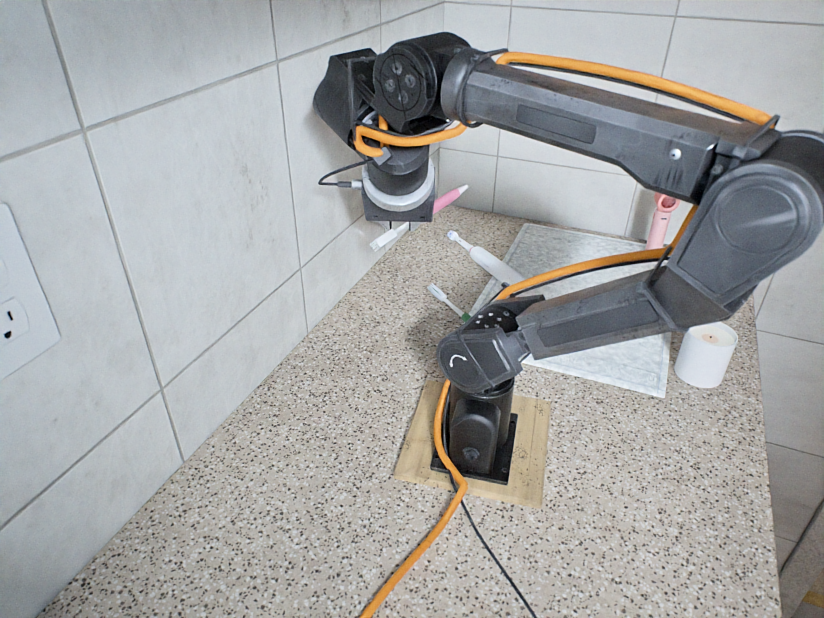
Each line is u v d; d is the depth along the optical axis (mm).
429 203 620
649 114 383
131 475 567
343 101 537
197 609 502
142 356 544
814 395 1113
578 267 531
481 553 547
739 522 577
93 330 487
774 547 555
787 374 1113
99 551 547
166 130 510
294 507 587
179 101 517
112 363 514
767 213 334
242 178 619
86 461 512
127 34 454
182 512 581
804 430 1157
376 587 519
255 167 635
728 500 598
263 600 509
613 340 464
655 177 385
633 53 941
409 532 564
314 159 741
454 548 551
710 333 735
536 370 761
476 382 555
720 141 351
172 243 547
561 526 571
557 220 1134
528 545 554
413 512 583
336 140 780
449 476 607
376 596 505
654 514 583
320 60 704
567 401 714
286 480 614
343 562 539
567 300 493
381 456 641
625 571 534
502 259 996
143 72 475
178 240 553
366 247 943
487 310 588
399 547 551
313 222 773
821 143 362
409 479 609
